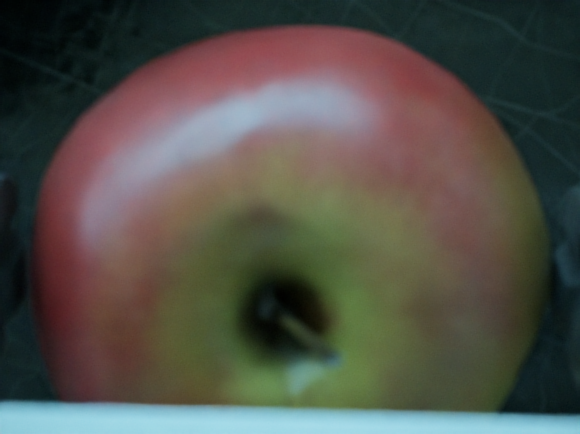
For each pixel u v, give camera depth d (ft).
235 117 0.313
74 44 0.492
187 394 0.315
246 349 0.324
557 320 0.367
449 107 0.332
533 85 0.484
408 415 0.317
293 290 0.331
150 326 0.310
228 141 0.309
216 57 0.345
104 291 0.312
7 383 0.507
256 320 0.329
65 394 0.346
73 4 0.491
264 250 0.313
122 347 0.313
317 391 0.320
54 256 0.330
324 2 0.485
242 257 0.313
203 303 0.312
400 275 0.303
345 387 0.317
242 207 0.305
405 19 0.484
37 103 0.495
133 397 0.318
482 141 0.332
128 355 0.313
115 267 0.310
